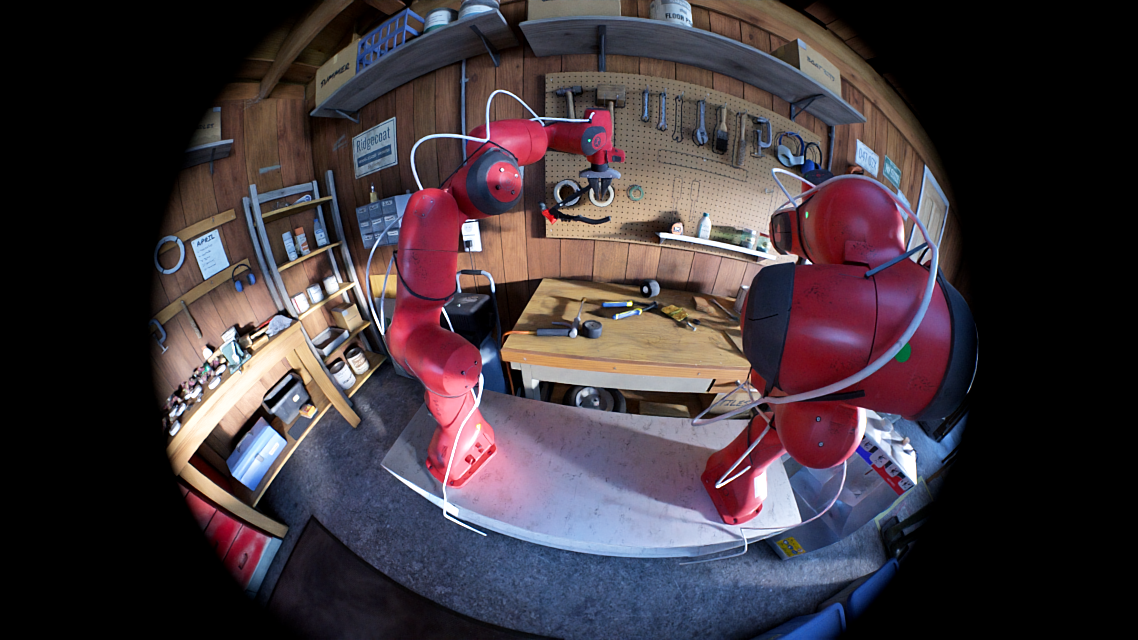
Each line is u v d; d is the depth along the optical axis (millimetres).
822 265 99
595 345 707
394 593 424
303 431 778
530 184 943
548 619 467
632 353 672
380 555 564
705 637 281
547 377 783
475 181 285
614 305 923
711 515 362
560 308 910
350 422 1146
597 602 534
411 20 390
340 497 741
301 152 725
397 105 712
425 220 284
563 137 508
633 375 720
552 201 952
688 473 471
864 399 63
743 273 983
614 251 1063
